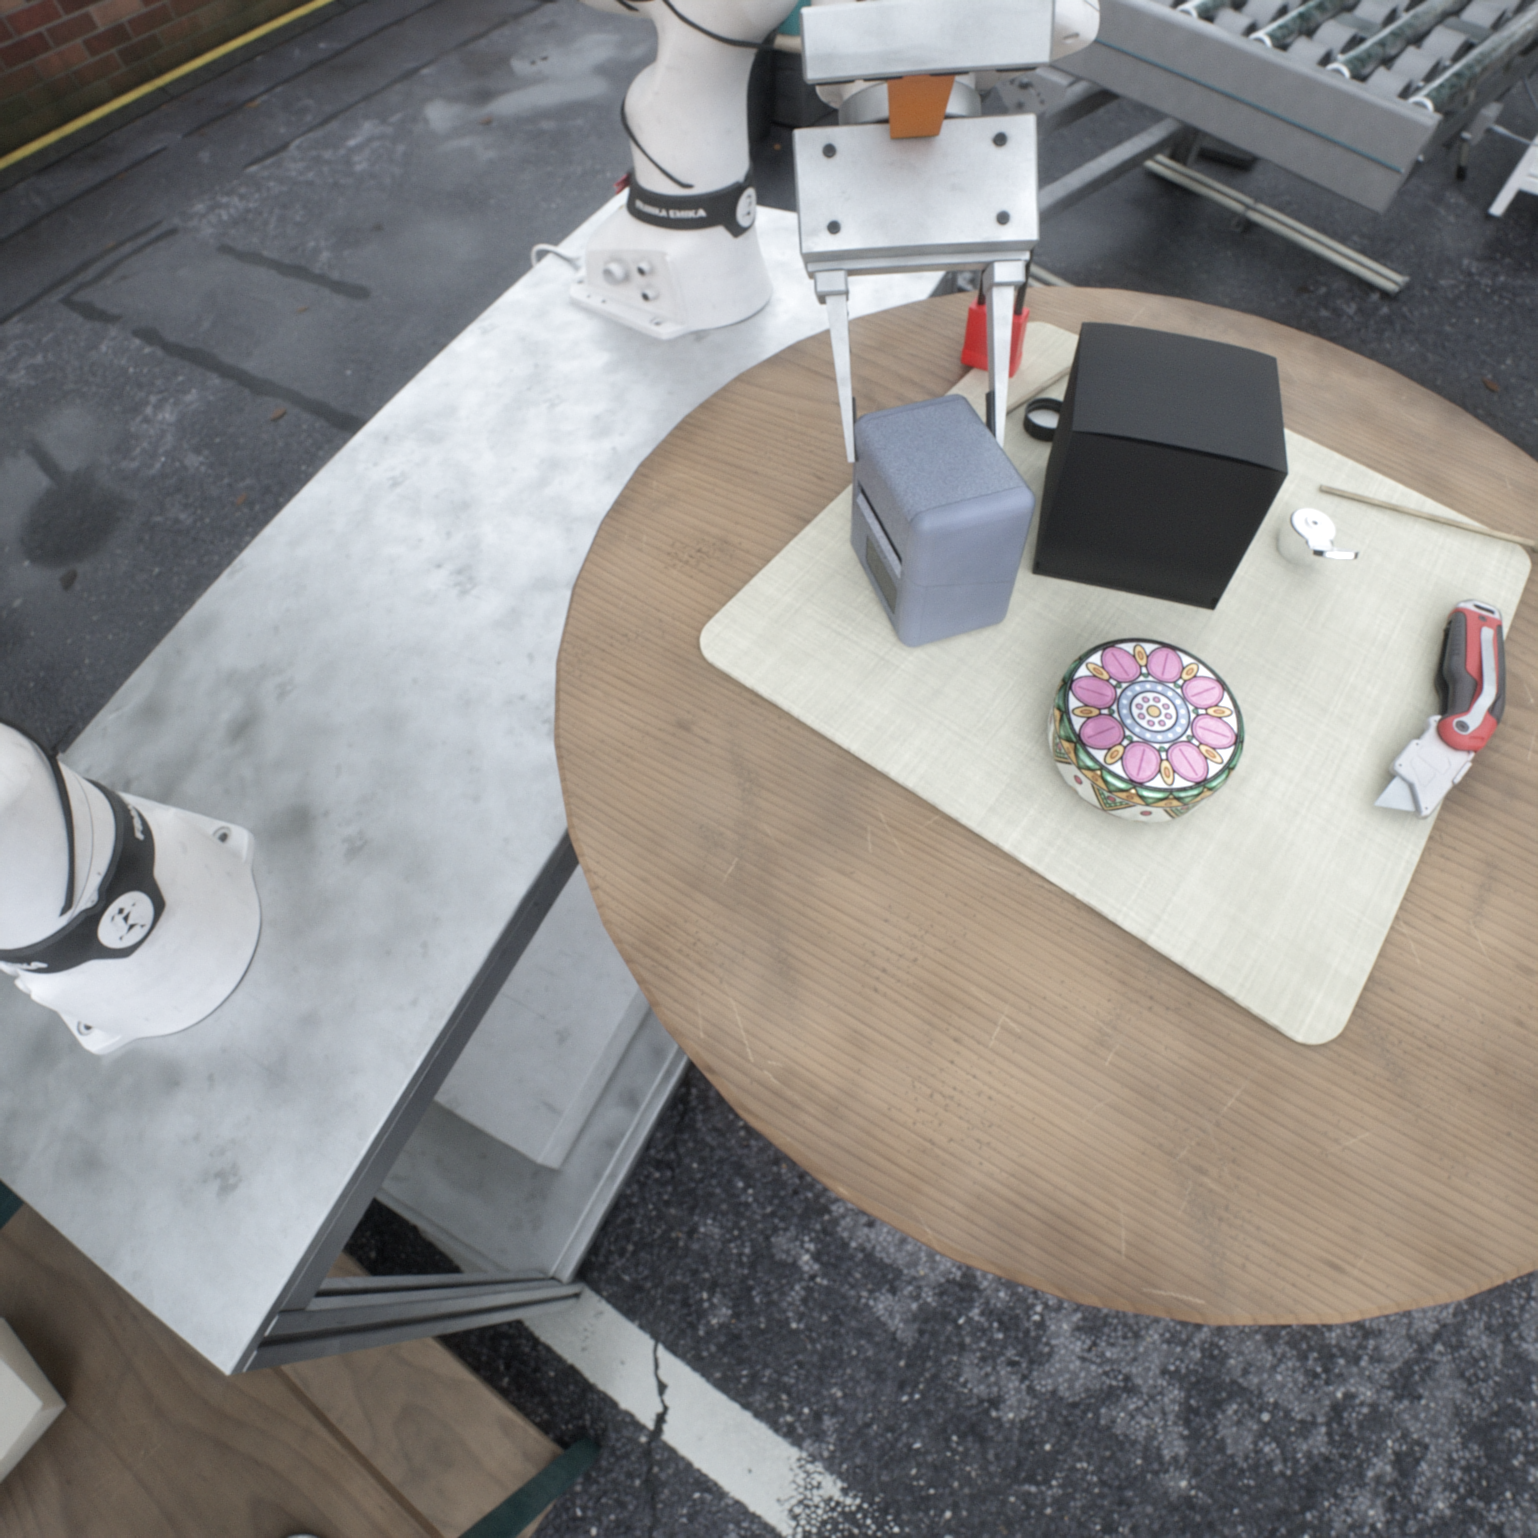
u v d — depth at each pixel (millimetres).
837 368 428
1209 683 411
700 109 712
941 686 466
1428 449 543
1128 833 420
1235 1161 349
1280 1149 349
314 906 609
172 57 3589
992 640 478
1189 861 411
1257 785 428
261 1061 557
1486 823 413
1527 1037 361
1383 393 571
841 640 484
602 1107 1211
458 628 722
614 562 525
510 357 897
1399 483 528
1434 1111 350
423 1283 749
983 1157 358
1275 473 392
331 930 600
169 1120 539
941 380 591
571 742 467
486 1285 902
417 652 712
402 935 596
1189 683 411
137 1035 563
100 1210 512
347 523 793
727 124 737
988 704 459
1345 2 1555
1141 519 441
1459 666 430
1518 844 406
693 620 501
